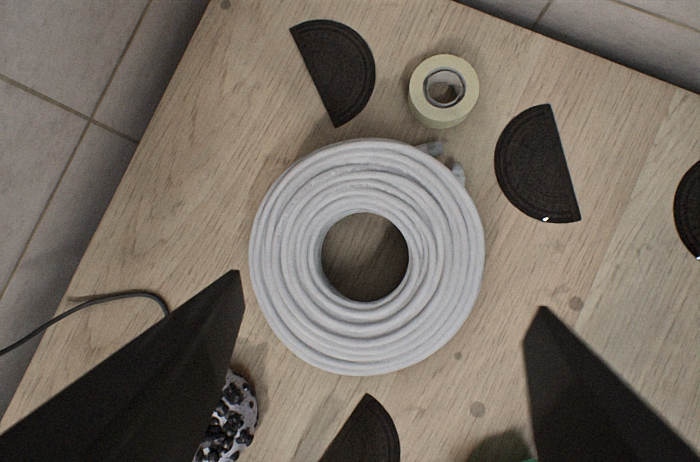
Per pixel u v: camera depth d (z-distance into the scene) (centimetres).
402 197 27.2
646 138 31.6
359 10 34.3
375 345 26.2
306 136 33.7
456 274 26.1
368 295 32.2
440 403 31.0
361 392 31.5
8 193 27.3
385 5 34.2
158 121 34.9
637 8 28.5
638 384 30.0
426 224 26.8
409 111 33.2
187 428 5.8
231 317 6.9
